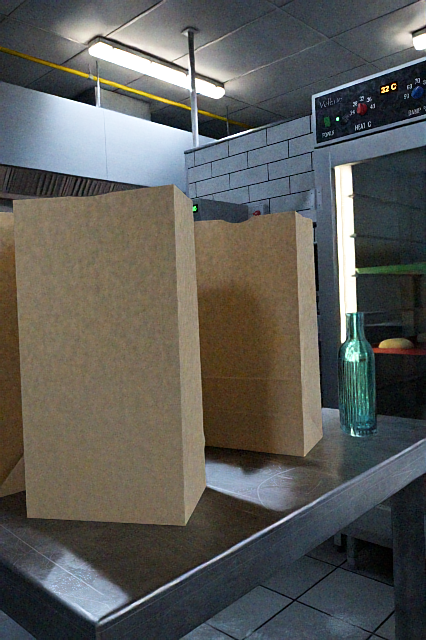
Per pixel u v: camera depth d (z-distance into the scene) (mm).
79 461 474
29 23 3411
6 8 3227
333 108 1947
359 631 1715
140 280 459
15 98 3419
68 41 3667
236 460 630
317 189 2010
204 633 1741
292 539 469
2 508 513
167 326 452
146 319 458
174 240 448
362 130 1875
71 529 458
